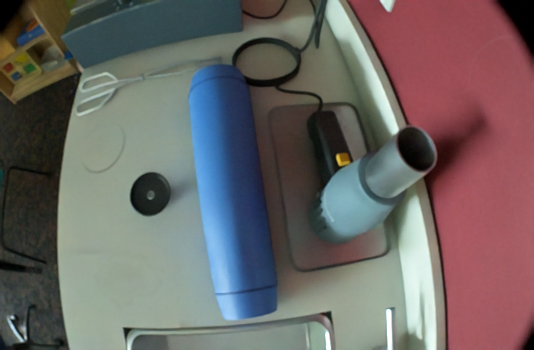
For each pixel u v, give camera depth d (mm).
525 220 148
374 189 215
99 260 364
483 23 147
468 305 228
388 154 178
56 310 1144
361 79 417
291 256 366
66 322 332
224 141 334
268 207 389
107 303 346
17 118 1513
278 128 419
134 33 407
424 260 300
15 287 1158
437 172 291
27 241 1249
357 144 413
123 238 374
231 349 474
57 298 1165
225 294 291
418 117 313
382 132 383
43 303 1148
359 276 361
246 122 359
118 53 443
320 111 372
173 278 360
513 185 163
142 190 375
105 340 329
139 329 338
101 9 355
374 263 366
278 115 426
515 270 158
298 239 373
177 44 478
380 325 340
